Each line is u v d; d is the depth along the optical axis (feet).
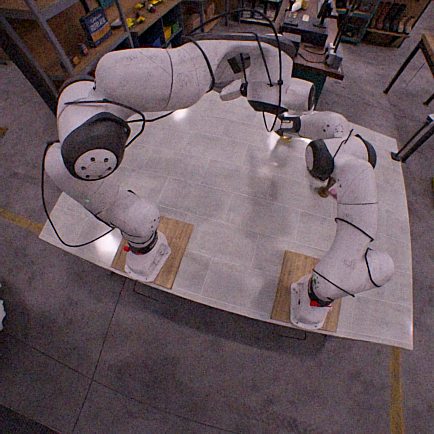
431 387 4.404
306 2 6.360
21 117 8.779
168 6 7.039
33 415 4.204
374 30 10.676
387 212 3.367
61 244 3.146
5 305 5.247
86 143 0.911
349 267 1.633
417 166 7.390
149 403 4.420
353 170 1.579
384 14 10.407
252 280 2.956
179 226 3.211
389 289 2.837
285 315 2.710
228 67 9.749
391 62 10.911
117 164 1.112
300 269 2.951
